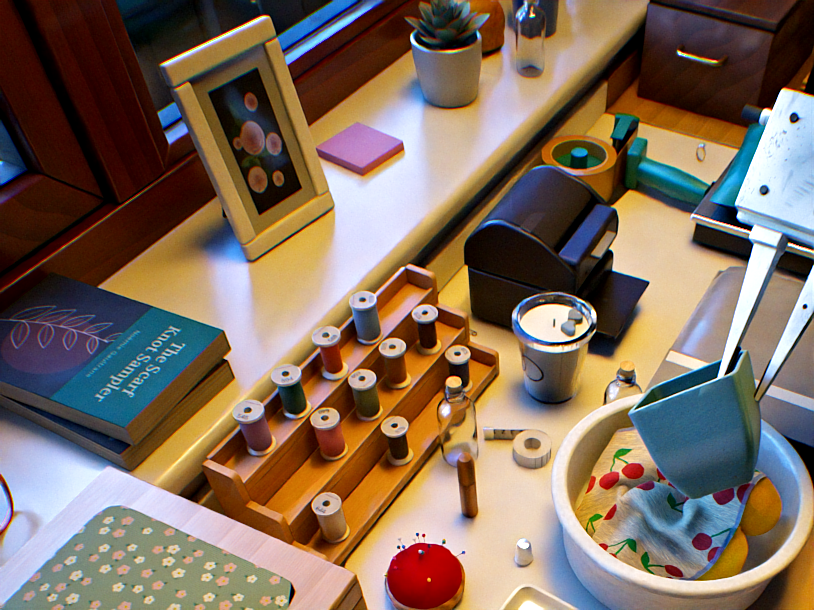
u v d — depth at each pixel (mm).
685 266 1011
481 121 994
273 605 509
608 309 907
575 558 713
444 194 902
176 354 681
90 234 768
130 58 742
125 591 507
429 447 807
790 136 552
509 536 768
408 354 835
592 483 725
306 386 754
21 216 713
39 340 688
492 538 766
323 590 518
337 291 802
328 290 803
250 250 815
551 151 1060
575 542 663
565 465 706
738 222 989
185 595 507
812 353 835
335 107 1059
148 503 555
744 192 573
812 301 575
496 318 926
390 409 783
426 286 835
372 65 1037
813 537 771
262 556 532
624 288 929
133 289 798
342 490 760
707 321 864
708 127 1205
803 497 691
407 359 831
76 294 723
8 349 681
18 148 703
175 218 850
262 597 512
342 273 819
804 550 762
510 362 905
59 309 711
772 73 1172
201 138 733
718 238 1011
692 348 844
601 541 693
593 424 736
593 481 726
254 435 683
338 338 726
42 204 726
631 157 1067
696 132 1196
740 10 1102
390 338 782
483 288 900
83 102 712
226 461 697
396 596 696
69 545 533
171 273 813
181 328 700
